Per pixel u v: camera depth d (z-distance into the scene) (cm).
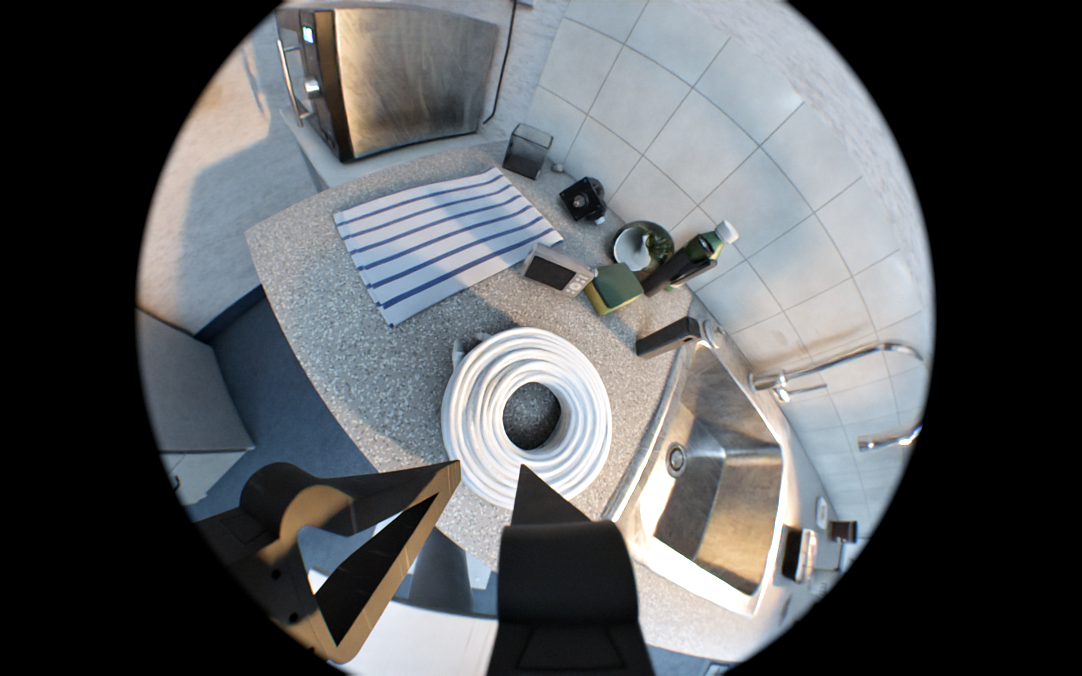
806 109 16.1
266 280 18.4
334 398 17.4
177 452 22.5
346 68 21.6
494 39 34.1
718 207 34.4
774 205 27.4
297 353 17.4
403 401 19.9
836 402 32.2
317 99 25.1
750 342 43.6
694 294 47.5
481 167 39.9
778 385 36.0
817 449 40.0
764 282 35.3
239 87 25.4
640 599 17.0
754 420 41.5
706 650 13.4
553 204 41.9
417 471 6.9
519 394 24.4
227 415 51.7
